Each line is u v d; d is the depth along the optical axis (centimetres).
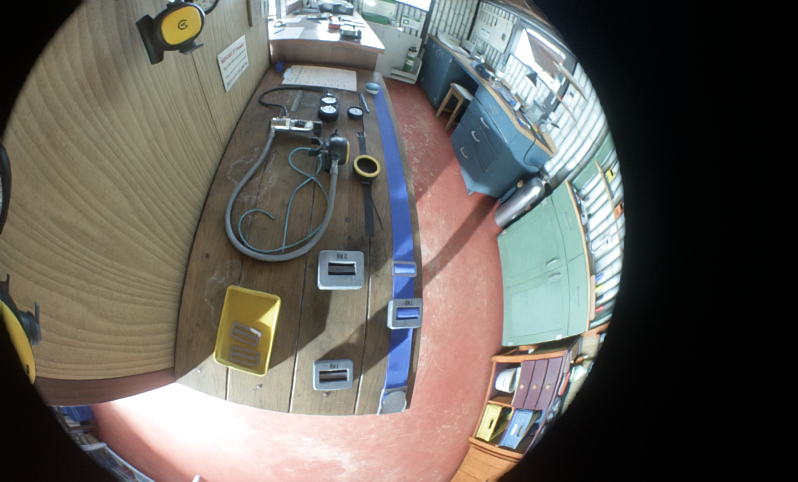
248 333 38.4
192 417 81.1
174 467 48.7
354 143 59.4
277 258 44.1
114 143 19.1
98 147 16.1
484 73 96.5
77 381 7.6
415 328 38.9
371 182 52.6
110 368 15.8
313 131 58.8
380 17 148.1
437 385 92.3
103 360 15.0
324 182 53.3
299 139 59.6
